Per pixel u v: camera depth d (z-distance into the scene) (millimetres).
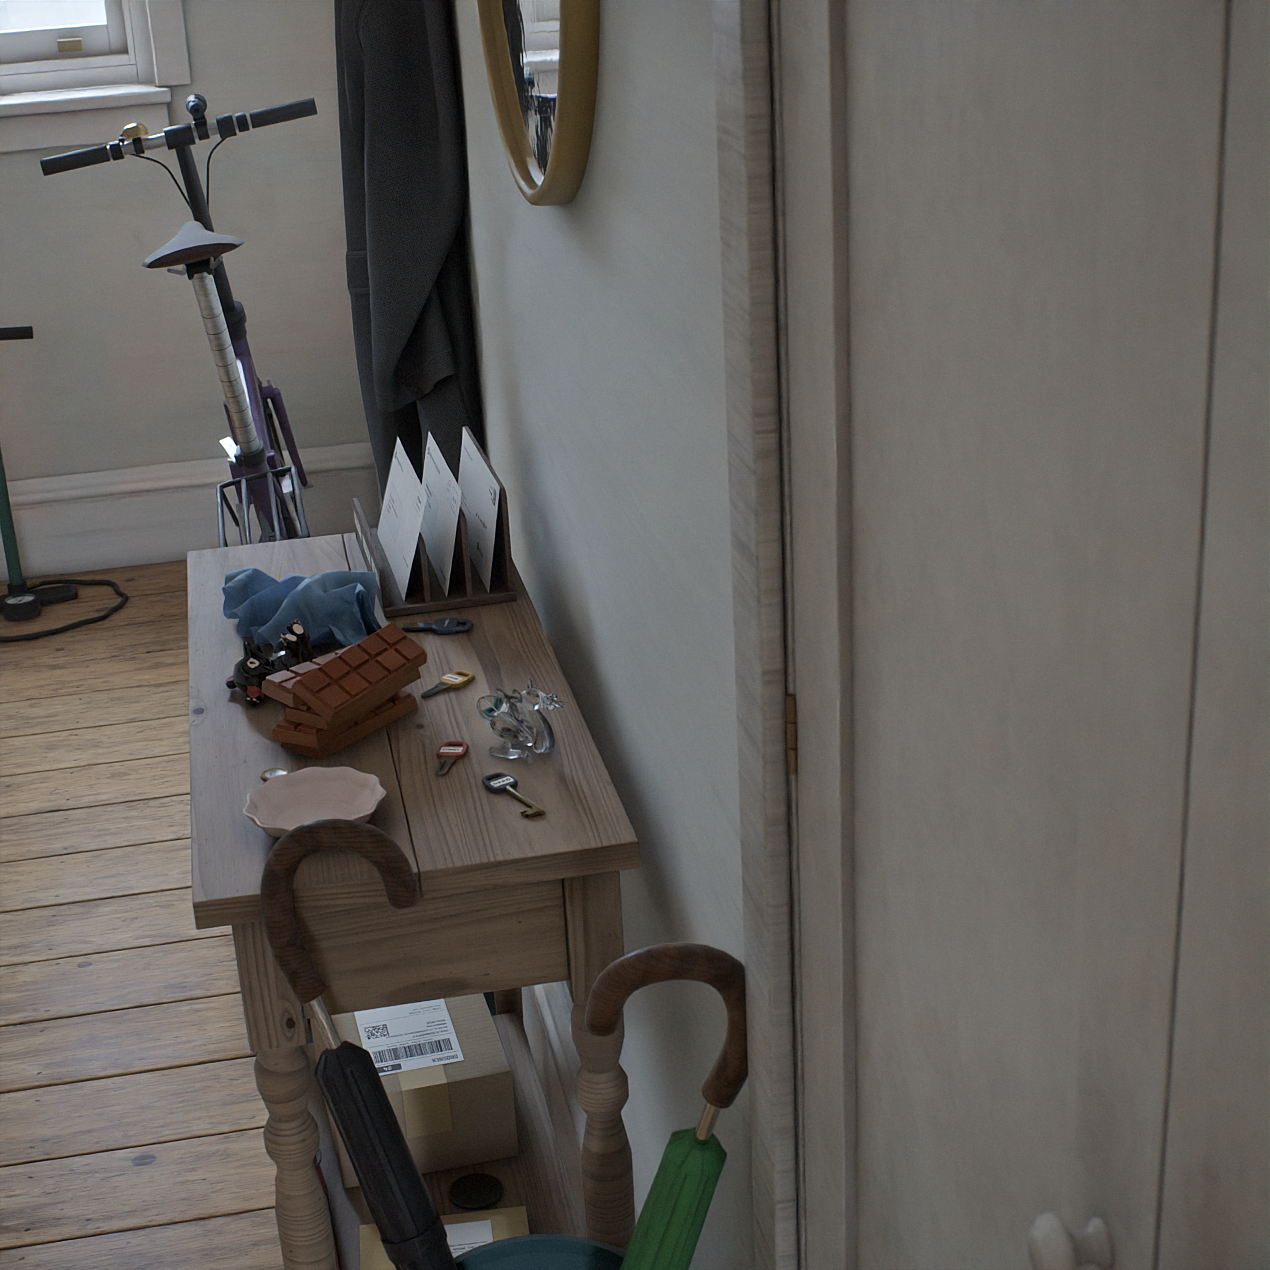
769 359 1113
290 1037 1623
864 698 1070
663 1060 1799
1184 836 684
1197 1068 692
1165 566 670
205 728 1826
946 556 912
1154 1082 730
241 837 1629
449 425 2567
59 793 3551
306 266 4462
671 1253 1461
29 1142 2615
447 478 2101
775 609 1168
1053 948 838
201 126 3687
